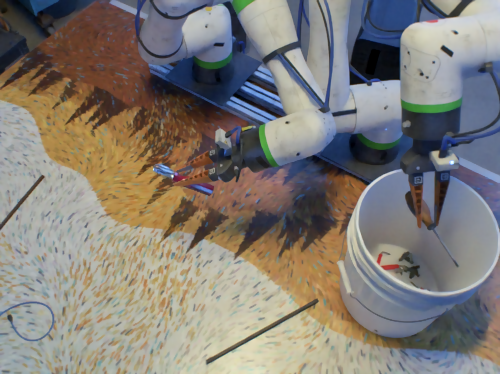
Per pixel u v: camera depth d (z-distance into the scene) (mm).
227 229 1421
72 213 1453
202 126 1642
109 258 1371
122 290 1318
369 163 1491
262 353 1225
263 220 1438
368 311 1166
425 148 871
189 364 1210
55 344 1236
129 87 1744
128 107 1690
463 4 858
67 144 1600
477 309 1284
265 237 1406
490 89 2753
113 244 1395
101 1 2023
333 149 1527
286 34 1147
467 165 1551
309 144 1039
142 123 1649
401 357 1217
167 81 1760
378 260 1339
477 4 838
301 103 1152
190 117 1664
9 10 3179
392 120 1334
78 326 1263
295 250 1383
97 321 1271
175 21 1191
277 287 1321
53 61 1822
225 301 1300
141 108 1687
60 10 3164
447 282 1254
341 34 1186
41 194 1491
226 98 1650
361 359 1216
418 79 804
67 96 1720
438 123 825
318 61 1225
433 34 774
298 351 1227
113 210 1459
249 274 1343
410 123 851
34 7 2702
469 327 1258
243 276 1339
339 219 1439
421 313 1058
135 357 1219
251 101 1705
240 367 1206
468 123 2611
